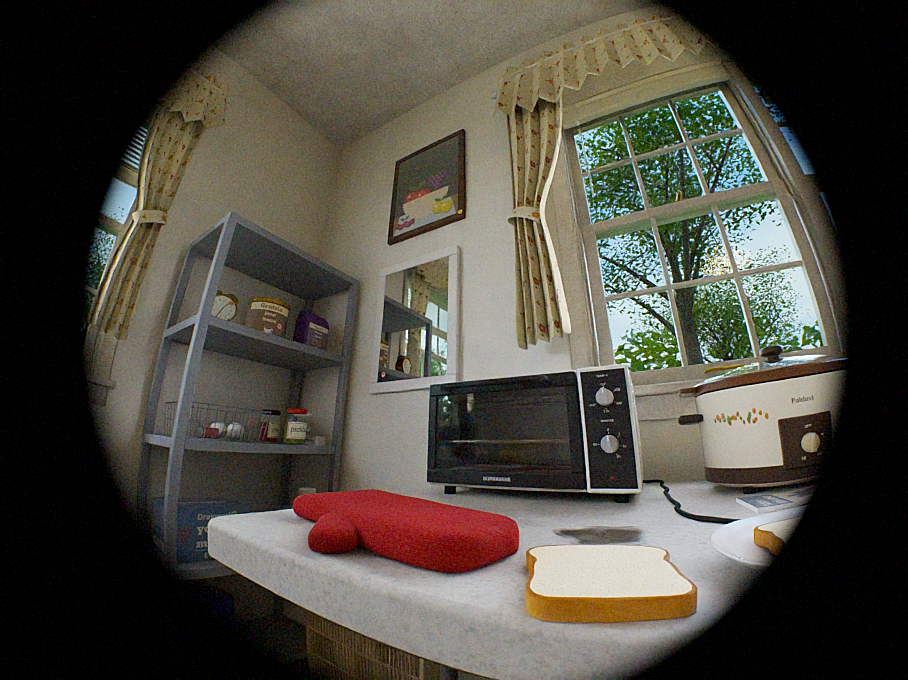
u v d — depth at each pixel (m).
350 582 0.226
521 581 0.224
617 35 1.042
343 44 1.420
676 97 1.113
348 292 1.574
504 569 0.249
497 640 0.168
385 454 1.200
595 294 1.037
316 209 1.825
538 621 0.166
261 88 1.565
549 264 0.999
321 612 0.232
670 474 0.765
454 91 1.642
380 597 0.211
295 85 1.604
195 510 0.852
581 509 0.481
